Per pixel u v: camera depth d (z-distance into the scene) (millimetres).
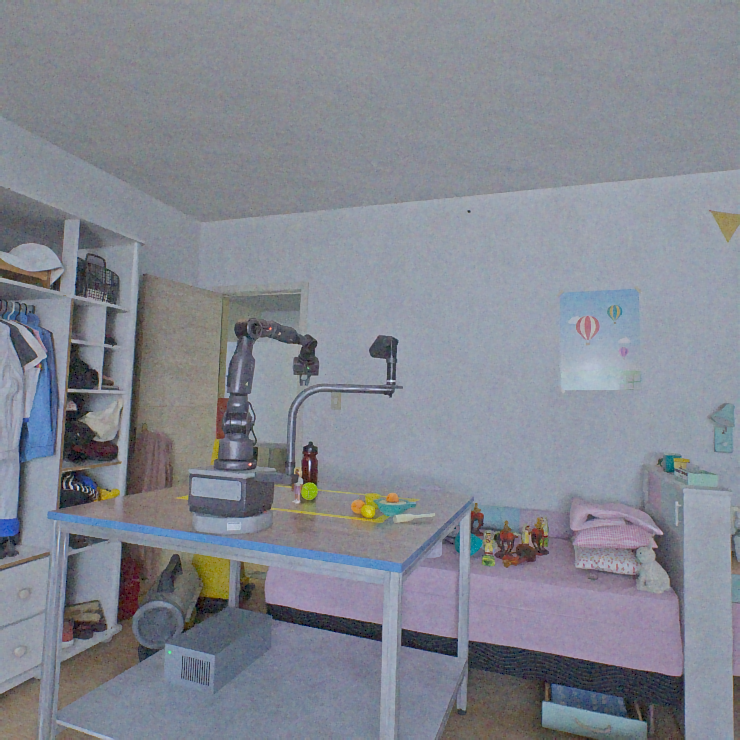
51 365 2430
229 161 3112
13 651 2248
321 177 3292
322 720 1767
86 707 1796
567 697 2281
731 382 2932
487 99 2395
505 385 3336
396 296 3622
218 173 3284
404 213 3648
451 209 3539
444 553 2632
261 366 5102
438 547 2528
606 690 2159
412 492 2347
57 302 2532
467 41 2018
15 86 2416
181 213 3993
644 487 2959
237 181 3396
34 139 2856
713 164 2948
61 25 2004
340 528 1639
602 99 2365
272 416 5021
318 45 2069
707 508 2084
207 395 3937
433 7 1850
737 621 2495
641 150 2817
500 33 1968
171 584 2623
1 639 2199
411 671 2110
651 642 2112
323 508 1935
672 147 2774
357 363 3680
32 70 2291
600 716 2063
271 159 3067
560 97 2361
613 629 2160
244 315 8009
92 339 2701
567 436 3193
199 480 1575
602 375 3152
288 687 1963
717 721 2022
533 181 3248
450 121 2591
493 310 3396
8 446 2245
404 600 2454
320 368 3772
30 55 2189
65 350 2492
